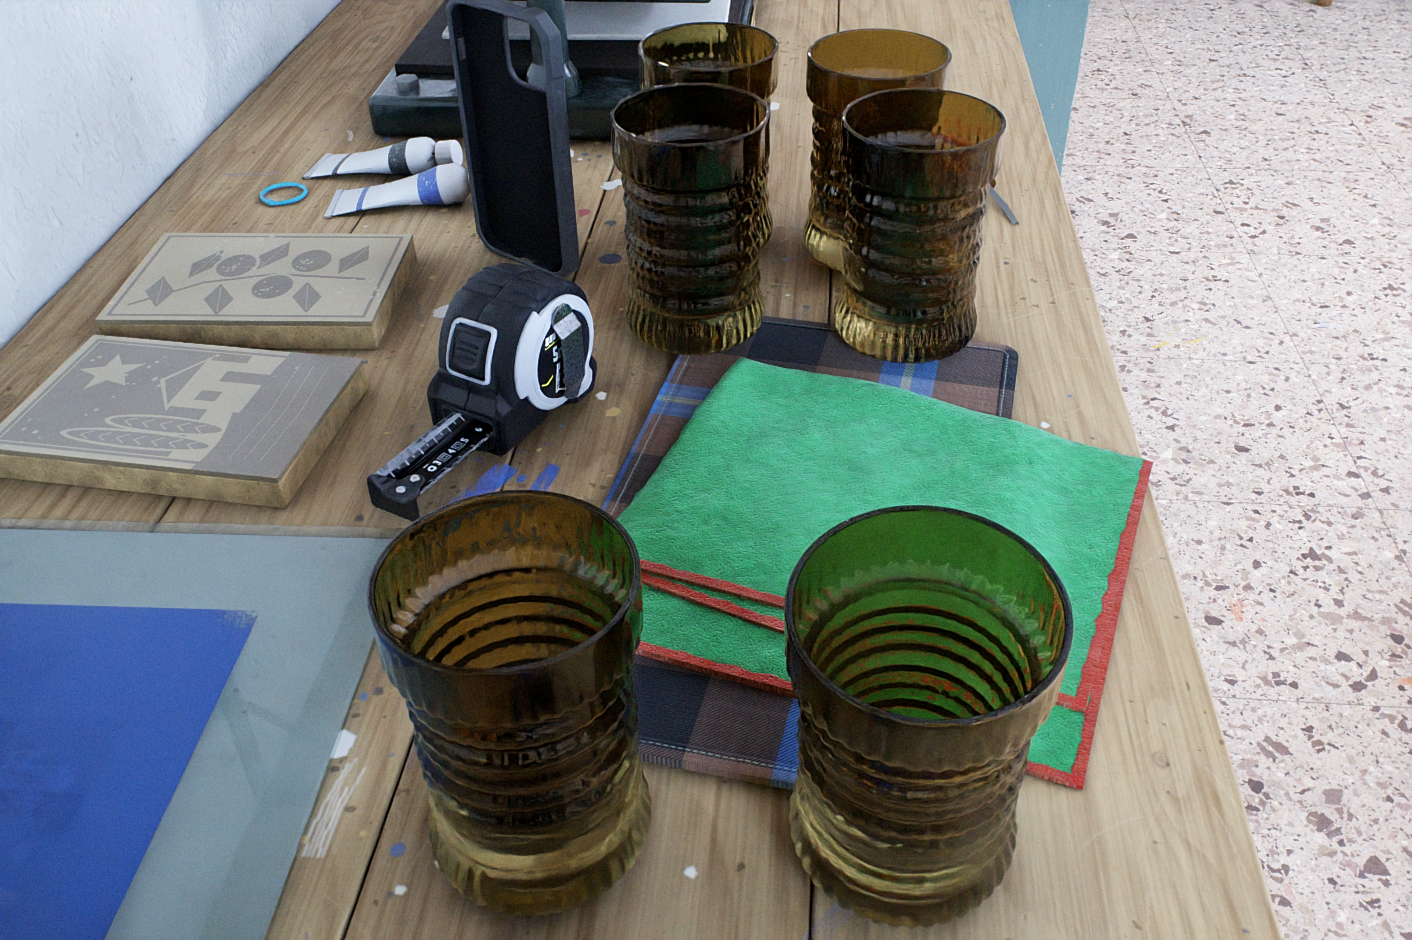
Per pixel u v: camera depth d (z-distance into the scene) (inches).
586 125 35.06
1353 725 62.15
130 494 23.35
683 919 16.28
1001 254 30.00
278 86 39.16
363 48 41.70
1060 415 24.84
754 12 41.39
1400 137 116.54
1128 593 20.87
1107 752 18.28
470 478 23.55
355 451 24.26
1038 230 30.93
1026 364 26.28
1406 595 69.25
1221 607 68.74
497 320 22.75
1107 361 26.32
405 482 22.65
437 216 32.01
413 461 23.06
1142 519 22.34
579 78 35.26
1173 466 78.54
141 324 26.95
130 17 32.62
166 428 23.72
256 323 26.79
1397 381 85.46
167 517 22.79
